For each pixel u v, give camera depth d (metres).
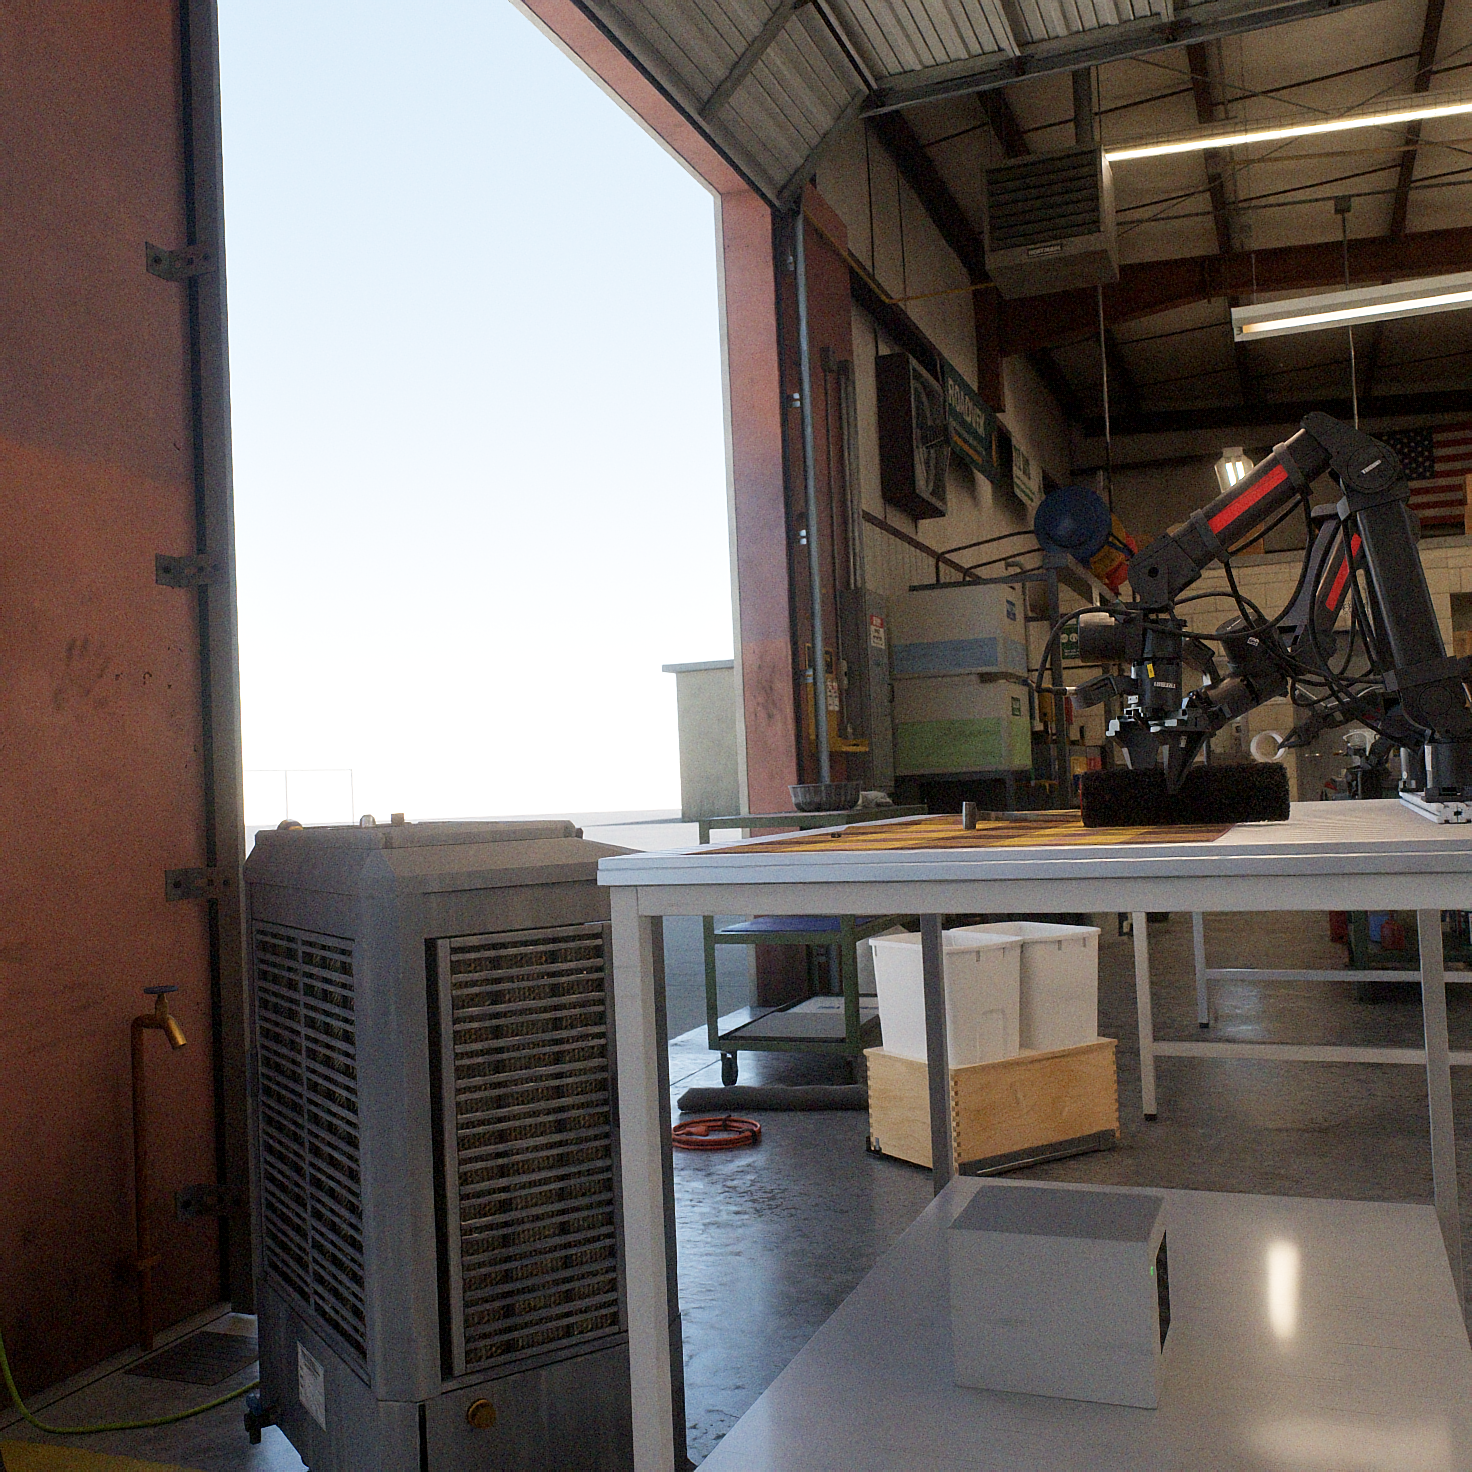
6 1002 2.446
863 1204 3.343
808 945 5.646
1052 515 8.637
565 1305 1.769
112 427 2.738
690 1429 2.211
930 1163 3.573
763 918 5.127
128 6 2.837
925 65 6.136
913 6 5.665
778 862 1.476
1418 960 5.707
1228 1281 2.104
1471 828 1.376
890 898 1.437
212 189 2.863
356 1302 1.744
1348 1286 2.063
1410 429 14.855
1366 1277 2.095
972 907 1.405
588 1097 1.799
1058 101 8.749
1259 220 10.659
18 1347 2.431
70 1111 2.559
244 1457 2.184
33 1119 2.484
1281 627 1.976
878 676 7.161
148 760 2.777
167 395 2.878
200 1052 2.864
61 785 2.579
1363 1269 2.129
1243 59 8.215
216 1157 2.890
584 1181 1.791
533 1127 1.774
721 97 5.517
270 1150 2.126
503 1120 1.743
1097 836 1.538
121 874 2.699
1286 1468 1.540
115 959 2.674
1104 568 9.273
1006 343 11.530
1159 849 1.333
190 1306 2.802
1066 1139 3.660
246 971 2.813
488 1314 1.731
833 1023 4.802
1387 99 8.257
